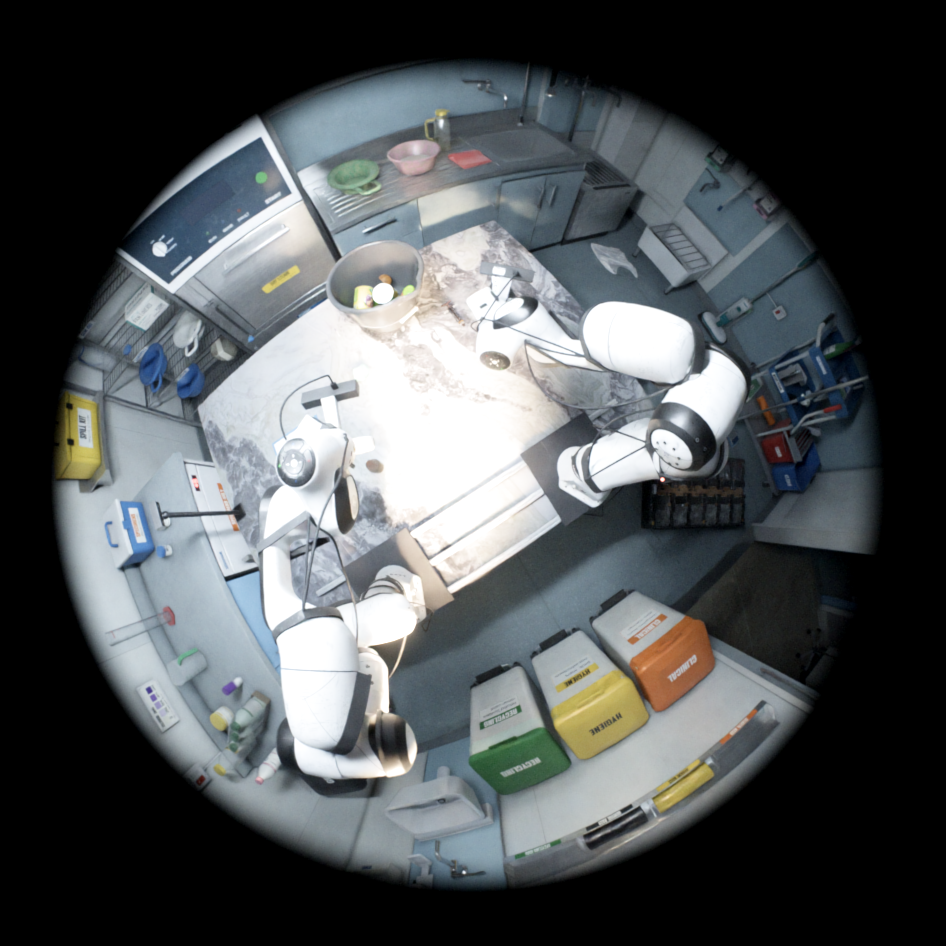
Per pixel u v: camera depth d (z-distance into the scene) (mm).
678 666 970
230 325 1079
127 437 1019
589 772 890
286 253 941
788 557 1754
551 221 1569
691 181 1236
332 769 254
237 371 1043
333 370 1043
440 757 1402
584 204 1449
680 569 1749
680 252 1748
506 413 1034
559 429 1004
